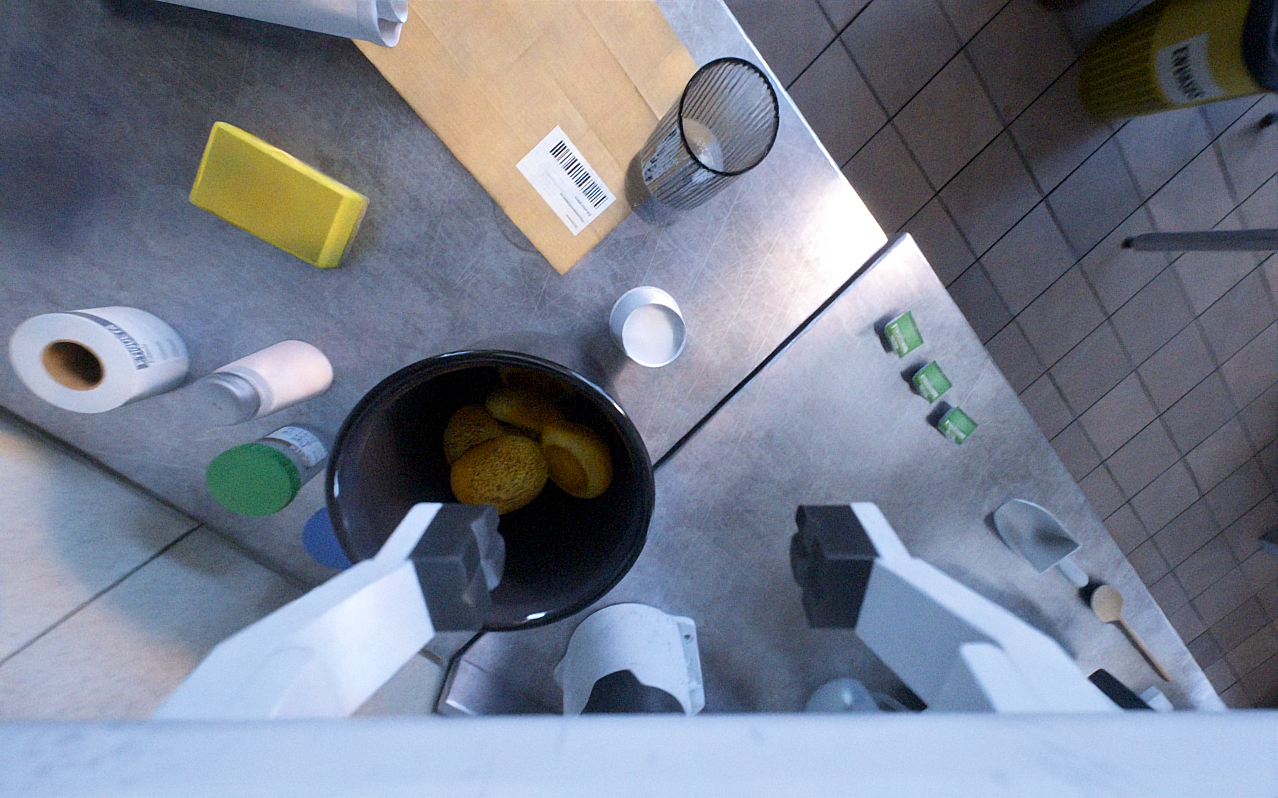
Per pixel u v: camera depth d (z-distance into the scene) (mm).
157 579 422
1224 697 2400
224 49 363
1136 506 1890
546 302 456
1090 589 695
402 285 433
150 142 374
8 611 341
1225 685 2370
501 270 441
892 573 76
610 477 390
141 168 379
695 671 621
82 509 418
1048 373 1633
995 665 60
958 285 1478
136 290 405
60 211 380
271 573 502
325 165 396
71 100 360
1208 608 2156
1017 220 1440
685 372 499
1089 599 701
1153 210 1494
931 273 504
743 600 607
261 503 403
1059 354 1613
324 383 434
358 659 73
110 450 442
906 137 1316
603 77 401
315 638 66
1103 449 1773
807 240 474
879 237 484
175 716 54
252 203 368
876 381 535
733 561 585
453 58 382
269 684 57
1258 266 1619
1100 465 1796
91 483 438
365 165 400
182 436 447
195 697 56
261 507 404
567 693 542
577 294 458
